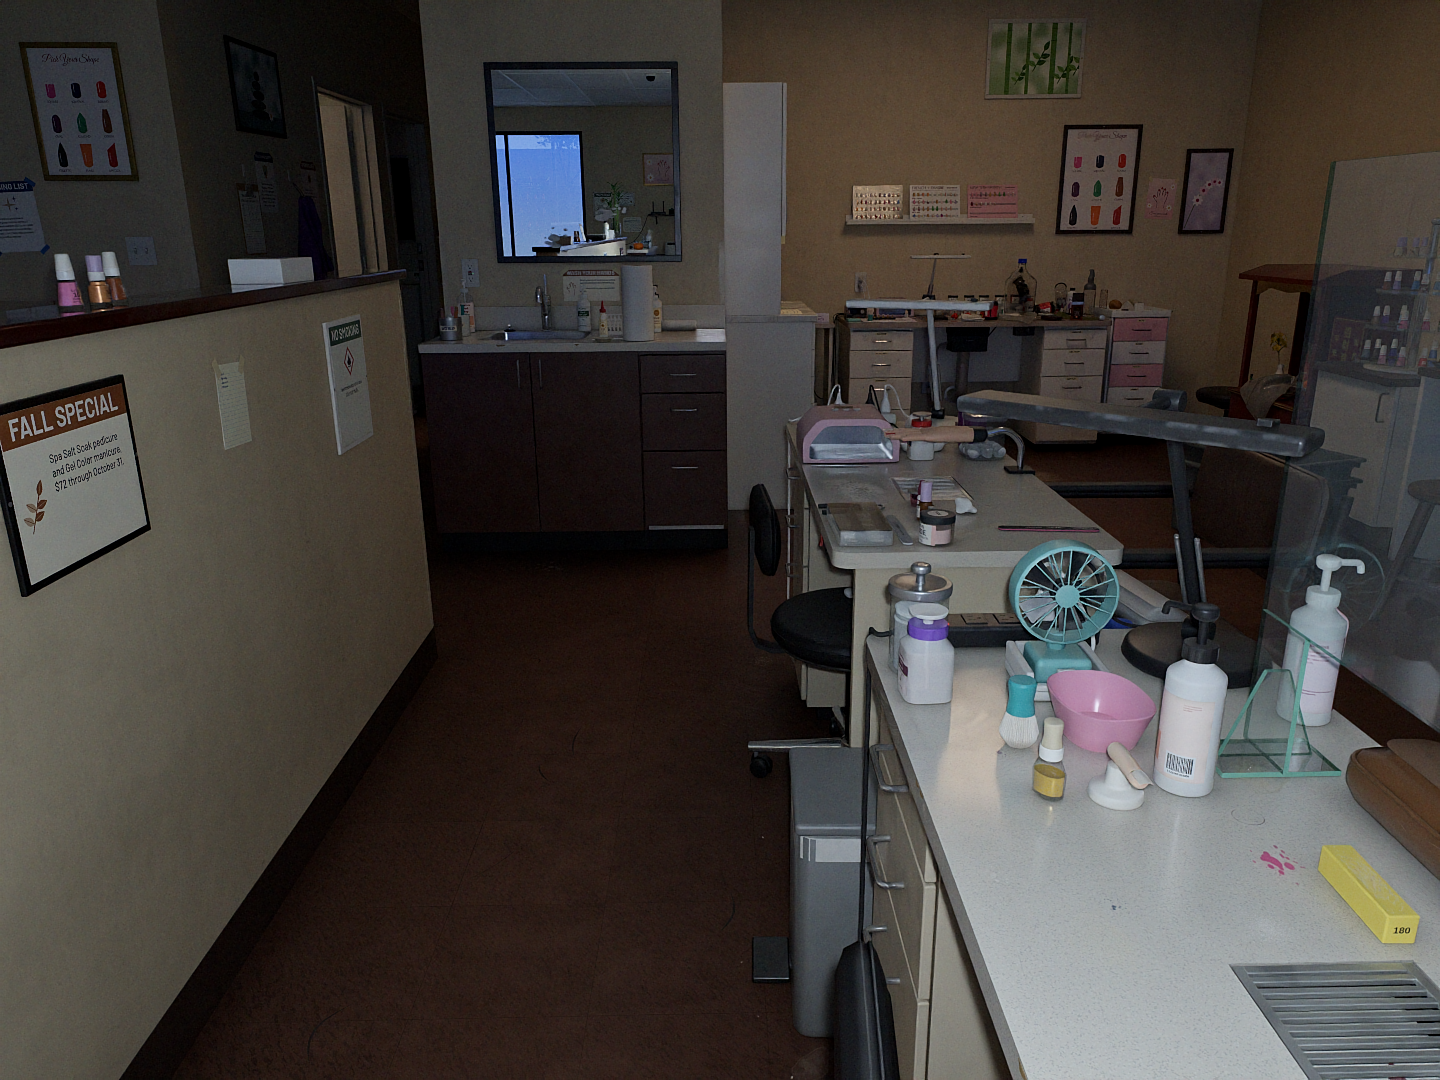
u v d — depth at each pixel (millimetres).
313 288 2220
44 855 1344
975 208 6124
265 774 2001
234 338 1894
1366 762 953
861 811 1620
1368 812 949
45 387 1357
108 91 4139
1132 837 926
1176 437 933
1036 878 869
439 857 2199
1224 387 5767
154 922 1603
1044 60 5924
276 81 5150
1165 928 806
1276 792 997
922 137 6041
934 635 1164
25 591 1301
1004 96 5970
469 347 3933
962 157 6078
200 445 1764
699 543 4280
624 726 2769
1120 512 4777
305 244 5335
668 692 2969
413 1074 1637
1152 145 6079
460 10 4087
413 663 2969
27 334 1294
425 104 7862
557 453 4085
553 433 4061
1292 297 5595
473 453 4078
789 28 5856
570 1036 1711
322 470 2310
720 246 4369
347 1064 1657
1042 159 6090
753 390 4703
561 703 2905
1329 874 858
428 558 4183
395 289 2856
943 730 1123
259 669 1981
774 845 2234
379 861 2187
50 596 1362
